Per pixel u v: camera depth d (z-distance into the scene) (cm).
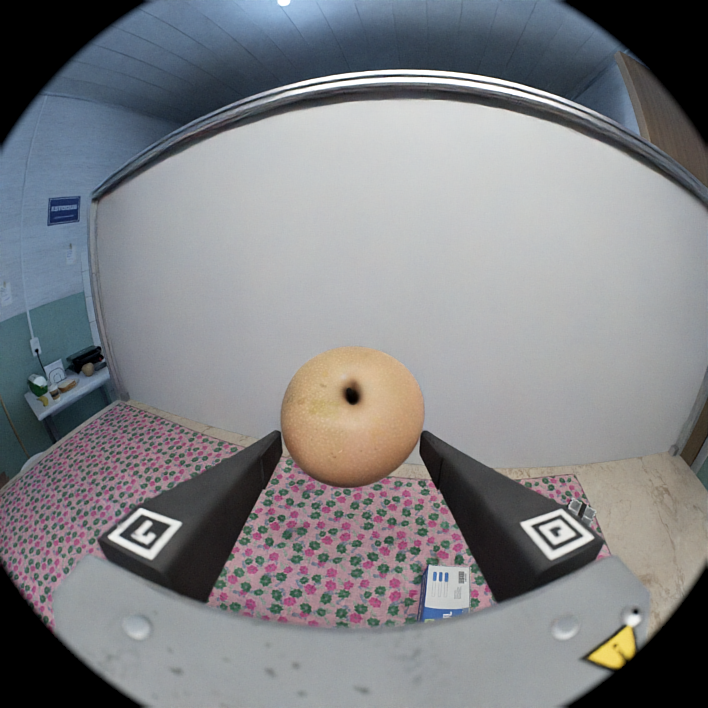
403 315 41.7
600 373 36.2
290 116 32.3
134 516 5.1
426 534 35.7
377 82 25.5
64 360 110.4
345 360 16.1
